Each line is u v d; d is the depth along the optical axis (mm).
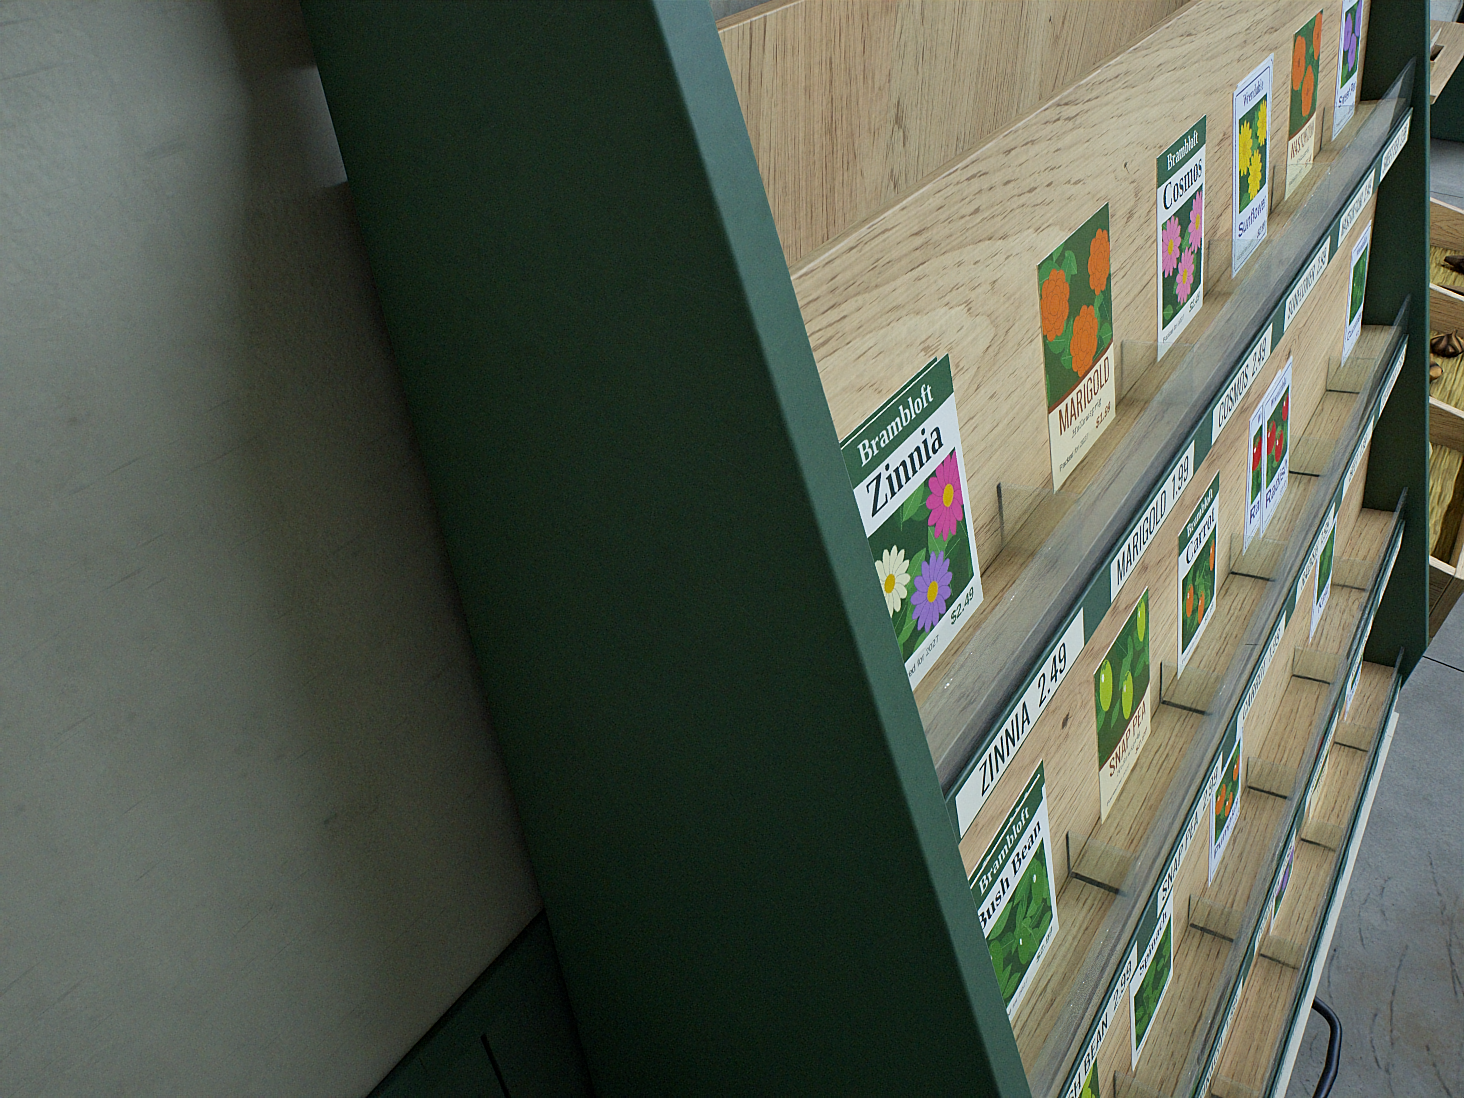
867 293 332
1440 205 1983
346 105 293
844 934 389
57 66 251
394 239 315
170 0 266
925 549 381
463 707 485
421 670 450
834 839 354
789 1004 458
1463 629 2203
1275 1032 885
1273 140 705
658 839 446
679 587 326
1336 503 820
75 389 284
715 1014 524
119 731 337
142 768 350
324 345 345
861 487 341
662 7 214
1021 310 429
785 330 253
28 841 325
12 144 250
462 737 493
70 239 268
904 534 367
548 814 512
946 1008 372
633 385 284
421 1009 558
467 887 549
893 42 528
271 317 325
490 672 457
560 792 485
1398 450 1067
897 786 314
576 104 239
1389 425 1059
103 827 346
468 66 254
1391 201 949
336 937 473
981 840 444
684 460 289
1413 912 1707
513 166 264
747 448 270
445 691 469
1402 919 1698
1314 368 865
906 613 377
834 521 275
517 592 397
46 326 272
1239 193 634
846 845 351
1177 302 584
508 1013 645
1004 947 471
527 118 252
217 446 327
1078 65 759
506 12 237
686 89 221
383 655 426
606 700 402
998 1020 379
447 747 487
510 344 309
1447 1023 1567
